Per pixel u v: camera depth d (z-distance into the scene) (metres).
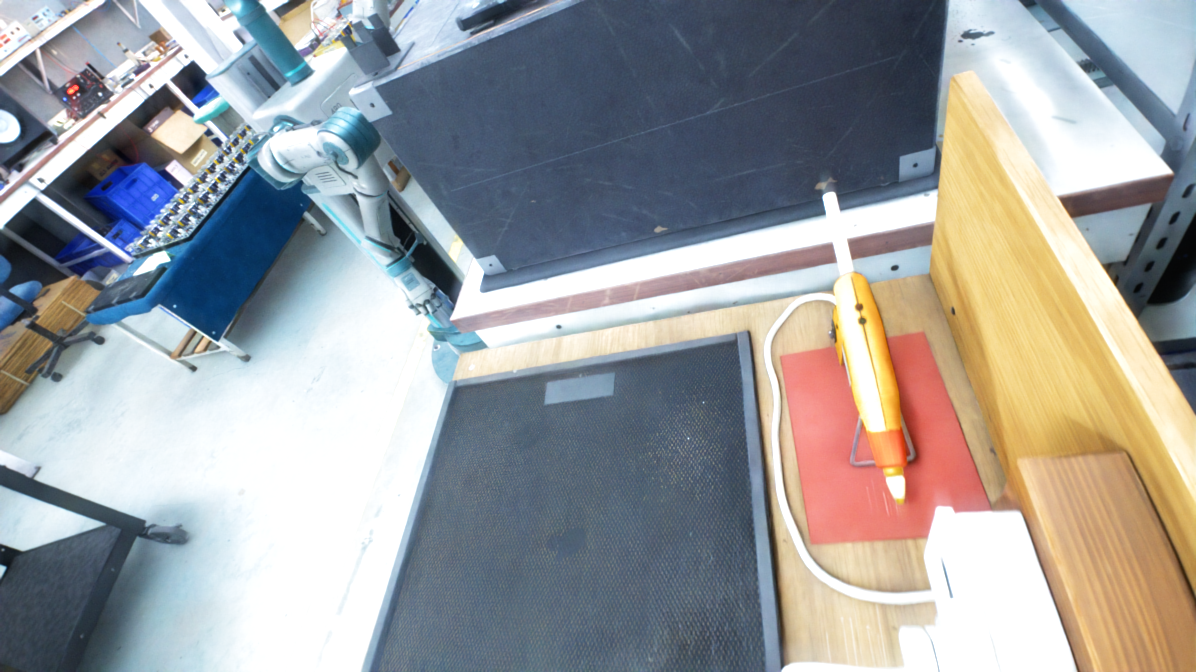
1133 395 0.236
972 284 0.429
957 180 0.425
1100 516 0.235
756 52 0.513
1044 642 0.232
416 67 0.560
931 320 0.528
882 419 0.406
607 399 0.610
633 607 0.461
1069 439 0.303
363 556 1.607
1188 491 0.206
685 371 0.591
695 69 0.532
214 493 2.062
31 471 2.696
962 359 0.489
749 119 0.568
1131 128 0.548
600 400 0.626
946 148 0.440
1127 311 0.254
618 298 0.720
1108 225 0.565
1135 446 0.240
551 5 0.506
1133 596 0.215
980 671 0.233
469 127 0.609
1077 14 0.653
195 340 2.607
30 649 1.626
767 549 0.447
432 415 1.864
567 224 0.710
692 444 0.534
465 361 0.758
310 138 1.031
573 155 0.625
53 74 4.516
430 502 0.615
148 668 1.658
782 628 0.419
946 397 0.476
